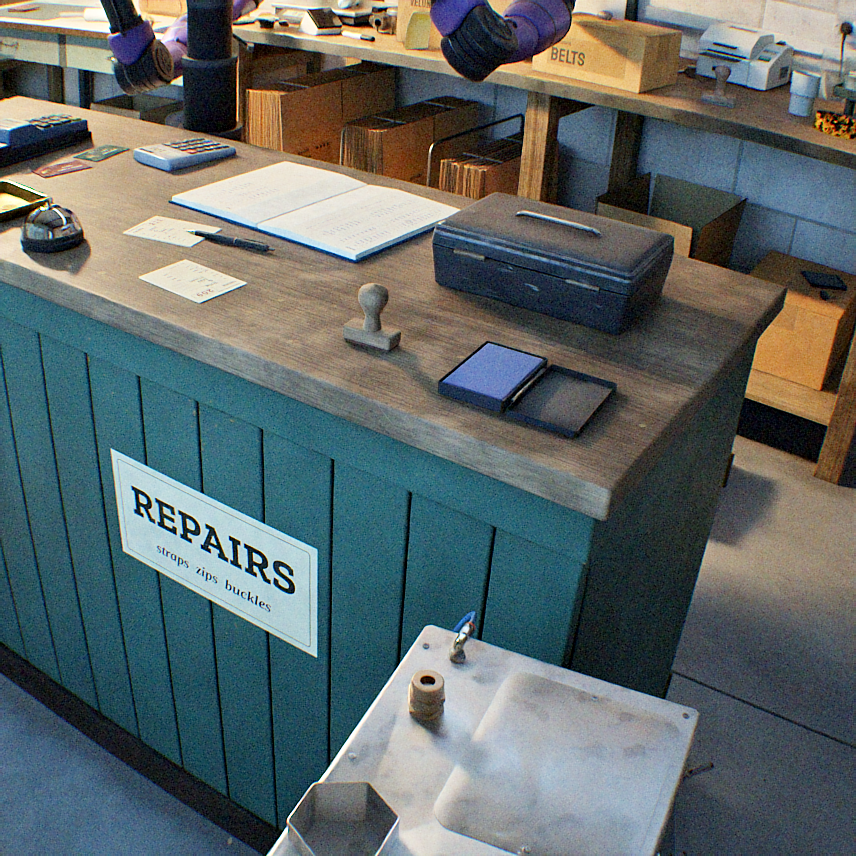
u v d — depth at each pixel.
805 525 2.419
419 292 1.199
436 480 0.991
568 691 0.776
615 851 0.645
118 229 1.332
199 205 1.400
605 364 1.068
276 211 1.389
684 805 1.671
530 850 0.642
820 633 2.075
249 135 3.241
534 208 1.241
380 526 1.075
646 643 1.362
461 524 1.010
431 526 1.034
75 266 1.217
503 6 2.673
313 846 0.666
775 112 2.471
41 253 1.250
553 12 2.083
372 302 1.037
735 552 2.312
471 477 0.965
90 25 3.514
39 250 1.246
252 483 1.164
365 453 1.030
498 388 0.980
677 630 1.557
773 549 2.329
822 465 2.585
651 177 3.327
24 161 1.595
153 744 1.594
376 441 1.014
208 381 1.120
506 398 0.964
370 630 1.156
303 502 1.128
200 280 1.191
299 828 0.658
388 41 2.895
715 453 1.323
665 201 3.108
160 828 1.569
